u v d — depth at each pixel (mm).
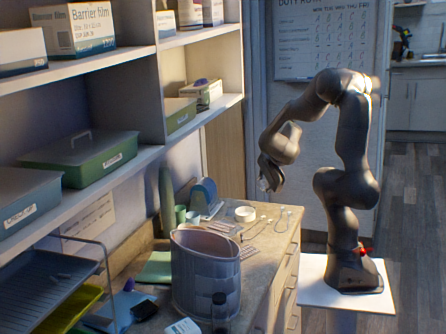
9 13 1235
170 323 1477
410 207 4240
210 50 2137
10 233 952
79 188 1162
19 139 1289
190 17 1847
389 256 3522
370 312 1567
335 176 1610
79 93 1511
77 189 1171
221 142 3606
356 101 1539
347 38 3208
